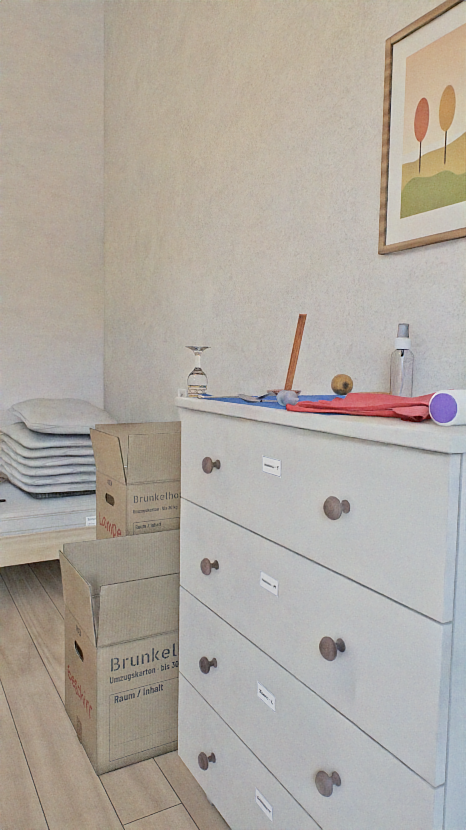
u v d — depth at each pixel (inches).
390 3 56.21
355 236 61.25
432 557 28.62
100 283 134.80
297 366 70.65
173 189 100.44
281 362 73.56
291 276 71.27
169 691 61.84
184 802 55.45
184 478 53.27
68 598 66.34
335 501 33.18
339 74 62.81
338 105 63.07
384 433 30.56
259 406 43.13
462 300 49.91
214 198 87.77
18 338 127.14
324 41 64.83
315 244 67.07
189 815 53.87
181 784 57.81
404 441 29.37
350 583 33.89
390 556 31.07
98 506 82.67
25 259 126.58
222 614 47.56
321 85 65.46
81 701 62.90
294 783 39.29
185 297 97.34
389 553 31.13
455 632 28.60
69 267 131.17
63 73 127.38
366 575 32.71
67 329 132.01
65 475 104.27
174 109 99.31
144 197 112.04
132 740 60.21
